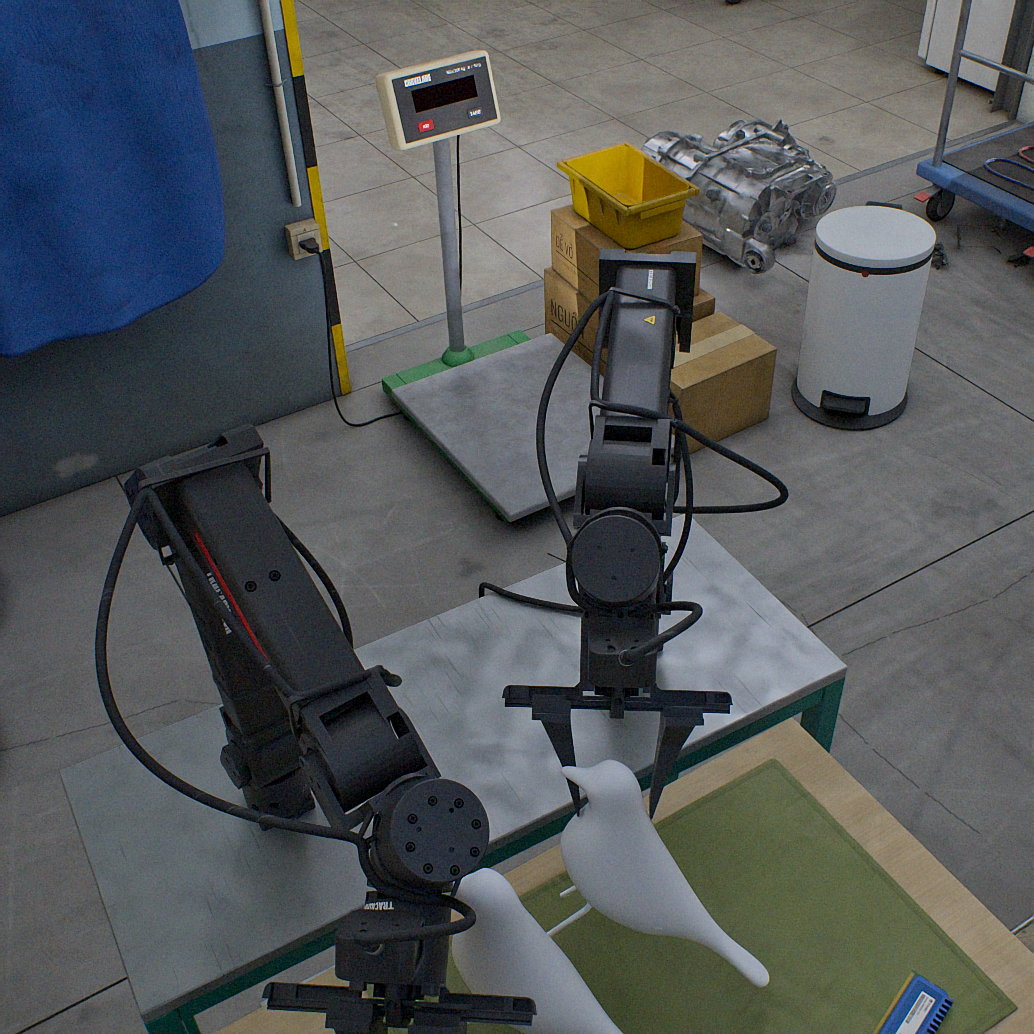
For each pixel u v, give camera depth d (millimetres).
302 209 2707
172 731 1229
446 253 2840
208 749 1210
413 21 5098
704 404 2749
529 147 4120
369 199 3865
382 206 3825
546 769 1178
